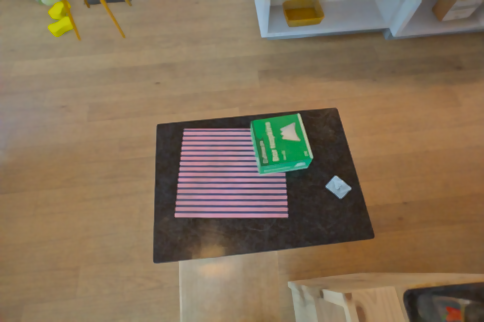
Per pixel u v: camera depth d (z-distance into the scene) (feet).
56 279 4.862
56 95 6.553
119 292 4.768
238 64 6.916
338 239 2.779
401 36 7.186
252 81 6.686
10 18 7.667
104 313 4.636
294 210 2.907
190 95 6.523
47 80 6.746
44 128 6.170
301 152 2.868
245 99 6.464
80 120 6.253
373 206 5.382
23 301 4.725
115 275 4.883
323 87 6.602
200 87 6.620
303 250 5.047
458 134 6.047
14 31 7.457
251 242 2.773
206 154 3.171
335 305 3.029
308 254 5.017
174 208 2.922
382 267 4.914
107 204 5.428
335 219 2.864
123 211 5.368
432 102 6.409
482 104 6.376
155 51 7.123
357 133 6.069
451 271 4.883
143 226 5.245
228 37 7.314
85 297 4.739
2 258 5.019
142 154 5.883
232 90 6.576
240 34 7.359
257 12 7.222
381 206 5.380
